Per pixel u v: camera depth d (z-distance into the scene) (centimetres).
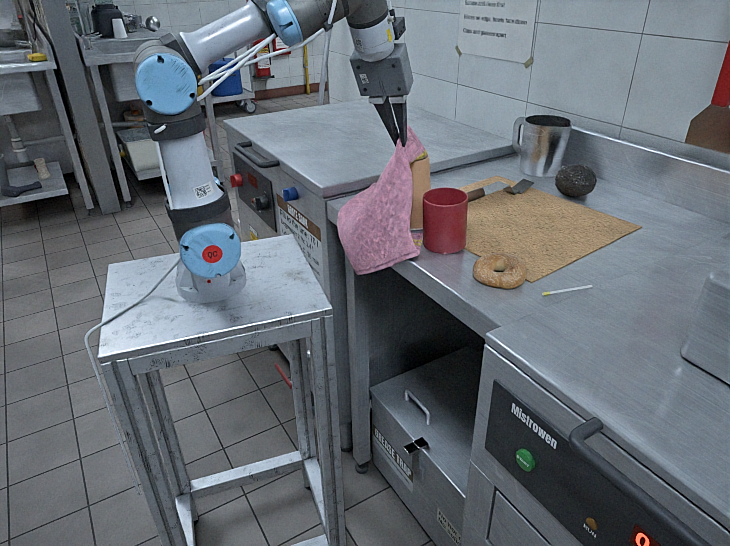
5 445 175.4
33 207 345.7
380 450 155.9
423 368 156.8
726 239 104.7
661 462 55.4
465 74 166.3
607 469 55.0
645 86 118.4
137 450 95.8
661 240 102.0
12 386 199.8
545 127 125.4
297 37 72.9
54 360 212.5
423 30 177.7
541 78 142.0
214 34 78.5
